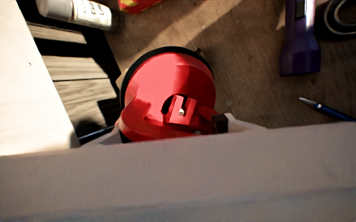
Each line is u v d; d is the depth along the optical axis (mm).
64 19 392
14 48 347
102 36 682
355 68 266
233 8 338
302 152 60
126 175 58
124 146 77
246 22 332
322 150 60
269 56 325
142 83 149
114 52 561
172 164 61
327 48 278
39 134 330
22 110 322
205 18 373
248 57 346
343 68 274
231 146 68
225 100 394
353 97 276
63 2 367
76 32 597
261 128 95
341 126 73
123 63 550
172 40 431
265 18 314
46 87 368
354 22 245
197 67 158
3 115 299
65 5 372
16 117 312
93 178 59
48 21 529
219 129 114
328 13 257
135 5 417
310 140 66
